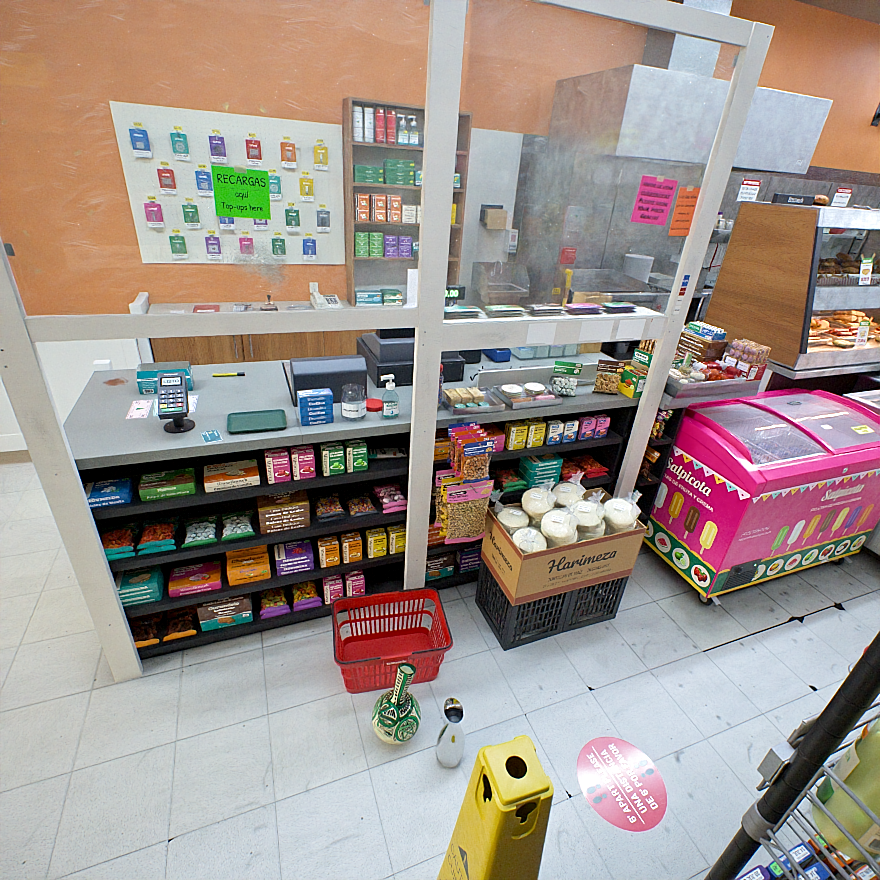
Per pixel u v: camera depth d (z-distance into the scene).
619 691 2.013
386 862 1.467
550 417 2.418
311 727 1.800
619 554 2.106
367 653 2.083
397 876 1.440
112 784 1.596
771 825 0.594
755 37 1.613
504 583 2.055
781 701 2.024
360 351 2.368
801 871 0.558
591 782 1.701
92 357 2.942
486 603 2.259
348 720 1.832
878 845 0.540
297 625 2.189
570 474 2.395
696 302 5.121
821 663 2.203
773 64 4.905
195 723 1.784
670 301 2.030
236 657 2.029
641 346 2.421
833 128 5.527
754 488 2.060
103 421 1.728
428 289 1.615
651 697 1.999
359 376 1.977
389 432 1.870
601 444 2.329
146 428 1.706
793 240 2.650
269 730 1.780
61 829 1.483
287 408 1.917
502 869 0.887
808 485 2.207
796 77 5.063
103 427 1.692
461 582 2.467
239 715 1.820
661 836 1.574
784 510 2.234
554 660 2.121
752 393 2.391
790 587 2.618
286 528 1.950
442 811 1.593
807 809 1.673
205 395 1.968
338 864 1.455
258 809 1.563
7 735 1.704
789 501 2.213
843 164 5.819
